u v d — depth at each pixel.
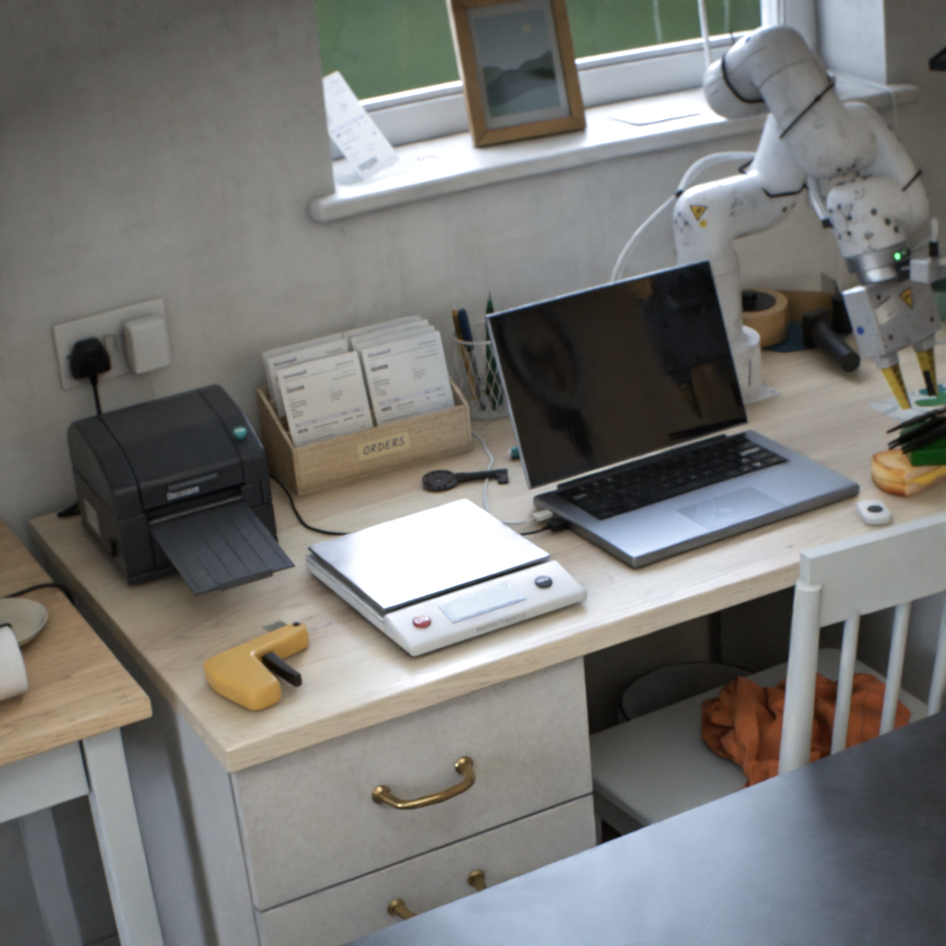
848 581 1.977
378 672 2.114
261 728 2.037
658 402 2.481
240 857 2.126
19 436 2.502
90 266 2.449
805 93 2.298
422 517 2.347
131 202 2.437
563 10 2.682
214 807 2.159
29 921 2.809
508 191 2.674
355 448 2.519
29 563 2.400
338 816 2.130
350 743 2.098
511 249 2.715
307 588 2.294
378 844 2.169
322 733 2.052
